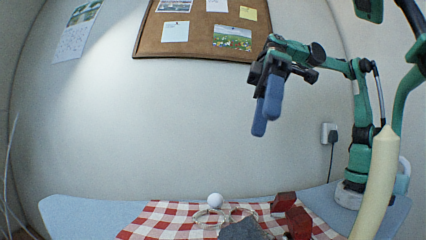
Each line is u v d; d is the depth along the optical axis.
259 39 0.491
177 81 0.456
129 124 0.429
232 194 0.451
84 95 0.411
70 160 0.382
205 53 0.463
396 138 0.083
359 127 0.269
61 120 0.387
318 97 0.516
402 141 0.242
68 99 0.398
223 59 0.464
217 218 0.277
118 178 0.409
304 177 0.486
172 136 0.443
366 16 0.088
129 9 0.451
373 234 0.071
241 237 0.175
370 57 0.406
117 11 0.444
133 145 0.426
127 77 0.437
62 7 0.395
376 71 0.220
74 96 0.403
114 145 0.417
